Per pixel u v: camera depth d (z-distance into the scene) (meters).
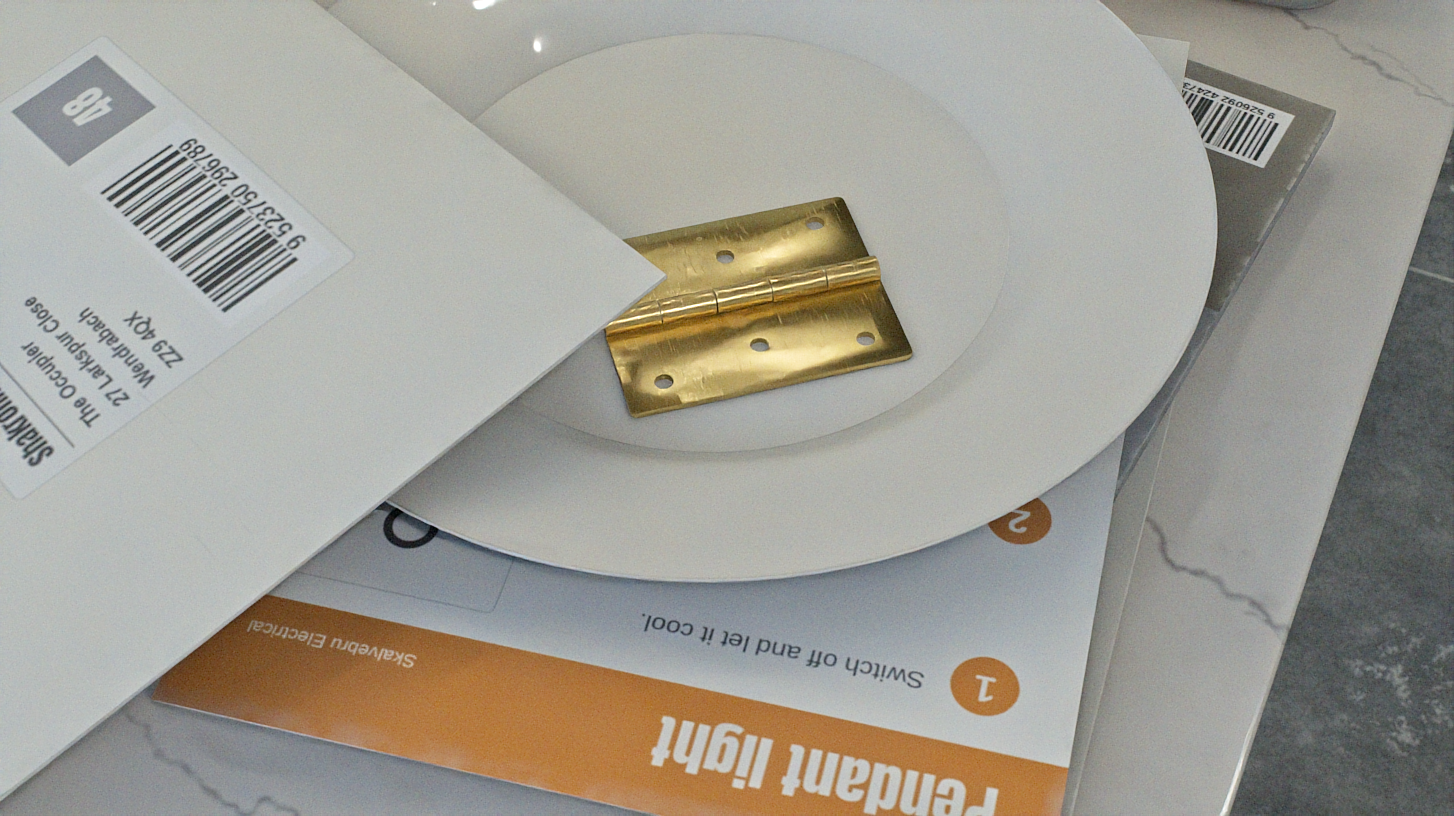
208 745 0.487
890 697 0.473
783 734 0.467
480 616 0.488
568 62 0.609
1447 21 0.660
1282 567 0.520
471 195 0.516
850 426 0.516
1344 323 0.574
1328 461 0.542
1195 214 0.541
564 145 0.585
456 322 0.490
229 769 0.483
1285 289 0.583
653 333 0.535
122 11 0.582
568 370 0.529
